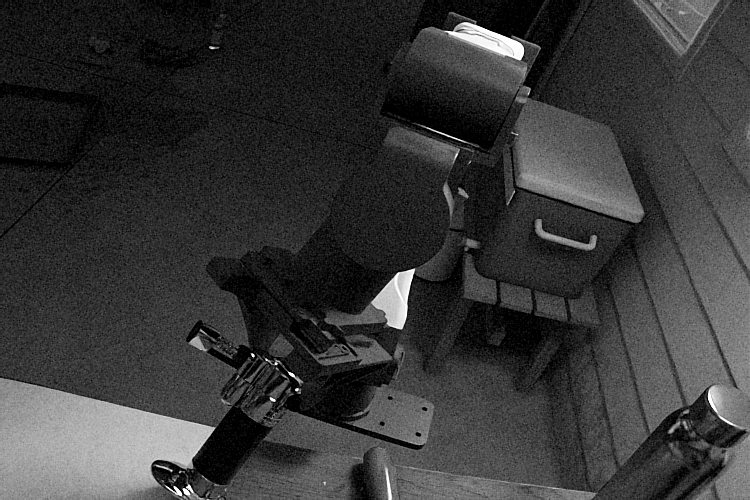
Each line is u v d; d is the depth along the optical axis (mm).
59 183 1690
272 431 1502
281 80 2887
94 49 2332
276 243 2029
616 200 1607
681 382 1443
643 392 1579
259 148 2383
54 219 1581
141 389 1373
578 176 1617
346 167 2570
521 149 1598
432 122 362
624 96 2281
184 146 2159
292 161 2423
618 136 2224
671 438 551
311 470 586
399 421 676
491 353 2127
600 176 1679
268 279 343
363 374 435
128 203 1799
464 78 346
